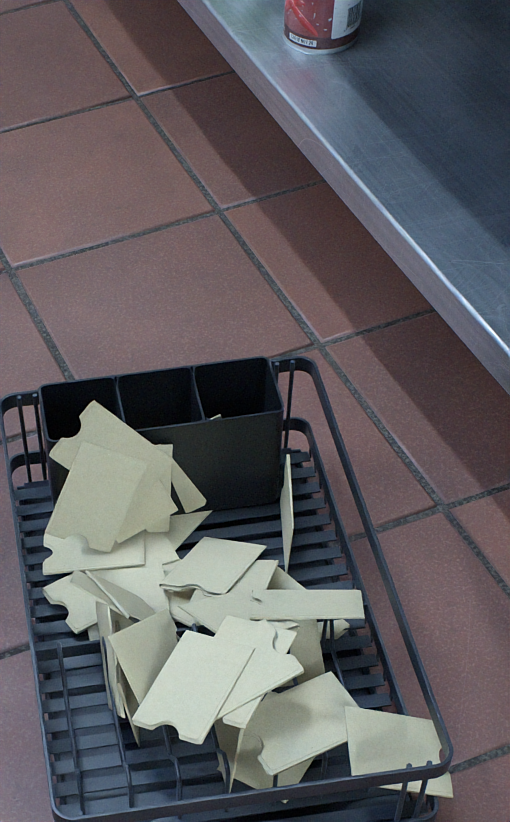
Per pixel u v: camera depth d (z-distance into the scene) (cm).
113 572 115.4
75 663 111.3
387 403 133.6
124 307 144.2
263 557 117.8
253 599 108.8
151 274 147.4
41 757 109.3
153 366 138.3
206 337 140.7
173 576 113.9
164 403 119.7
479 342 110.9
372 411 133.4
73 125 165.1
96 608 107.3
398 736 99.7
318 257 148.0
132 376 116.8
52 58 174.2
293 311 143.1
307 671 109.5
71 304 144.8
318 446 130.3
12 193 157.2
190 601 111.0
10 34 177.9
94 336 141.5
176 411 120.7
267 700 101.0
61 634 115.5
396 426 131.5
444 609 117.4
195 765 104.8
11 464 122.6
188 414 121.0
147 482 114.3
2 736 110.7
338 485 127.0
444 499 125.5
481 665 113.5
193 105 166.8
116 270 148.1
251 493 120.2
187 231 151.8
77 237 151.8
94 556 116.5
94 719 107.8
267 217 152.7
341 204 153.6
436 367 136.5
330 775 103.8
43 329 142.8
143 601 112.0
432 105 128.6
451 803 105.5
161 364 138.4
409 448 129.6
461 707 111.0
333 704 100.6
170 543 117.9
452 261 114.6
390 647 115.0
